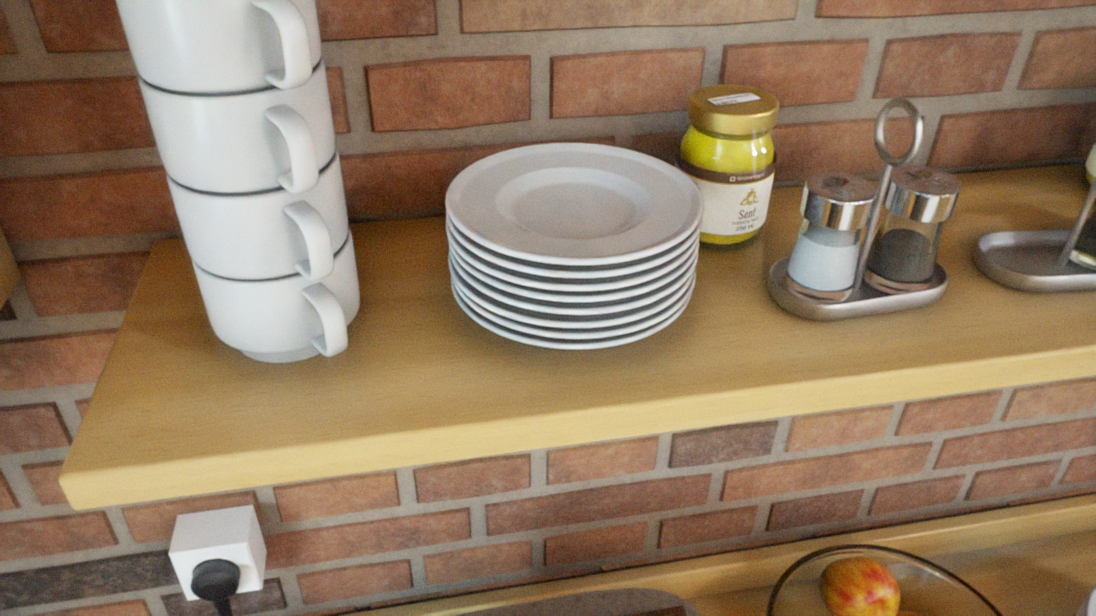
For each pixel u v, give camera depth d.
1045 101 0.643
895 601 0.780
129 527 0.707
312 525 0.753
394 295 0.501
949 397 0.826
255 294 0.405
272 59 0.348
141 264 0.568
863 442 0.842
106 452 0.387
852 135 0.622
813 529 0.913
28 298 0.569
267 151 0.366
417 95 0.537
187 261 0.531
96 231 0.546
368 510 0.756
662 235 0.428
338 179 0.412
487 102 0.549
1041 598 0.904
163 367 0.440
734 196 0.521
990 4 0.581
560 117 0.567
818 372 0.443
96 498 0.384
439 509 0.774
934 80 0.608
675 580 0.872
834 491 0.880
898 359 0.453
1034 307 0.498
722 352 0.457
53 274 0.559
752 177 0.515
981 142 0.649
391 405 0.417
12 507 0.668
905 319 0.485
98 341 0.596
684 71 0.565
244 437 0.396
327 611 0.825
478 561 0.824
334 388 0.427
